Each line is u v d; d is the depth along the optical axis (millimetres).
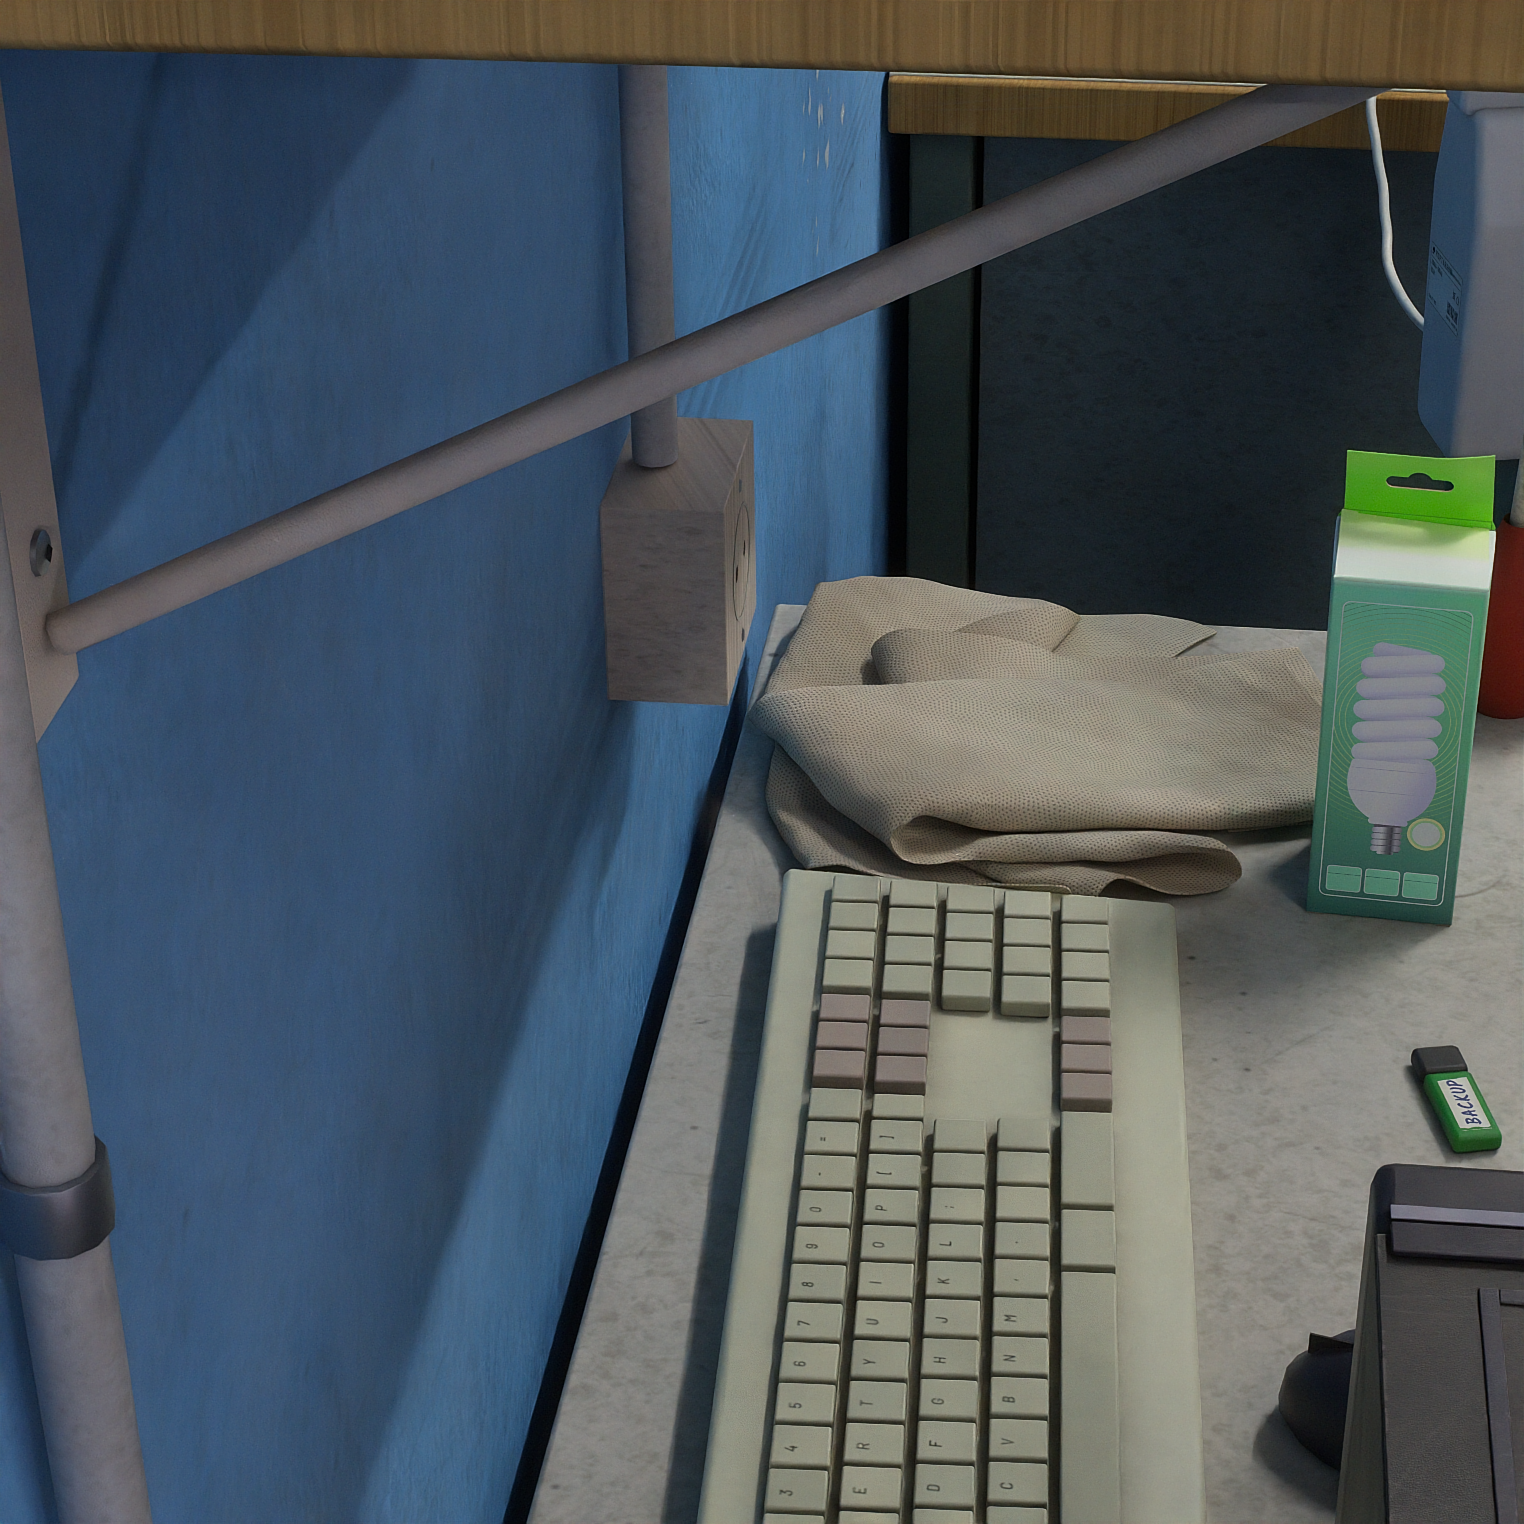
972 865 1297
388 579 806
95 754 590
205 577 530
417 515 834
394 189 790
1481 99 1663
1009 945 1217
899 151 2160
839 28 360
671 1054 1200
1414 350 2103
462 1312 944
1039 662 1425
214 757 665
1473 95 1661
